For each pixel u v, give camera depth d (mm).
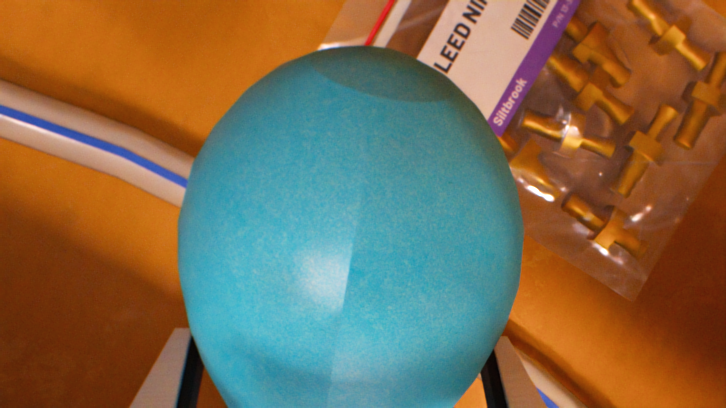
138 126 269
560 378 310
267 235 156
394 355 164
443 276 161
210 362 176
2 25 256
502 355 199
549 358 308
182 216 170
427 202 158
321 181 154
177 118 270
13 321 272
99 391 281
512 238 173
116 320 278
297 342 161
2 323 272
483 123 171
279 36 271
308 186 154
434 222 158
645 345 314
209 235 161
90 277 274
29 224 268
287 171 155
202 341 174
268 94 161
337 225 154
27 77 260
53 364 277
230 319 164
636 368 315
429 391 175
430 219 158
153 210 274
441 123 161
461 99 169
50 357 276
